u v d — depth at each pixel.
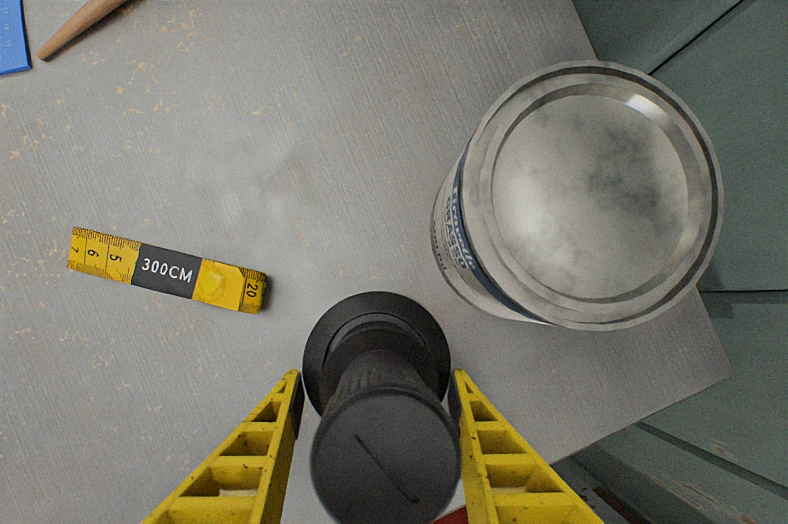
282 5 0.215
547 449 0.214
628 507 0.488
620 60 0.236
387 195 0.214
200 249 0.207
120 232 0.205
